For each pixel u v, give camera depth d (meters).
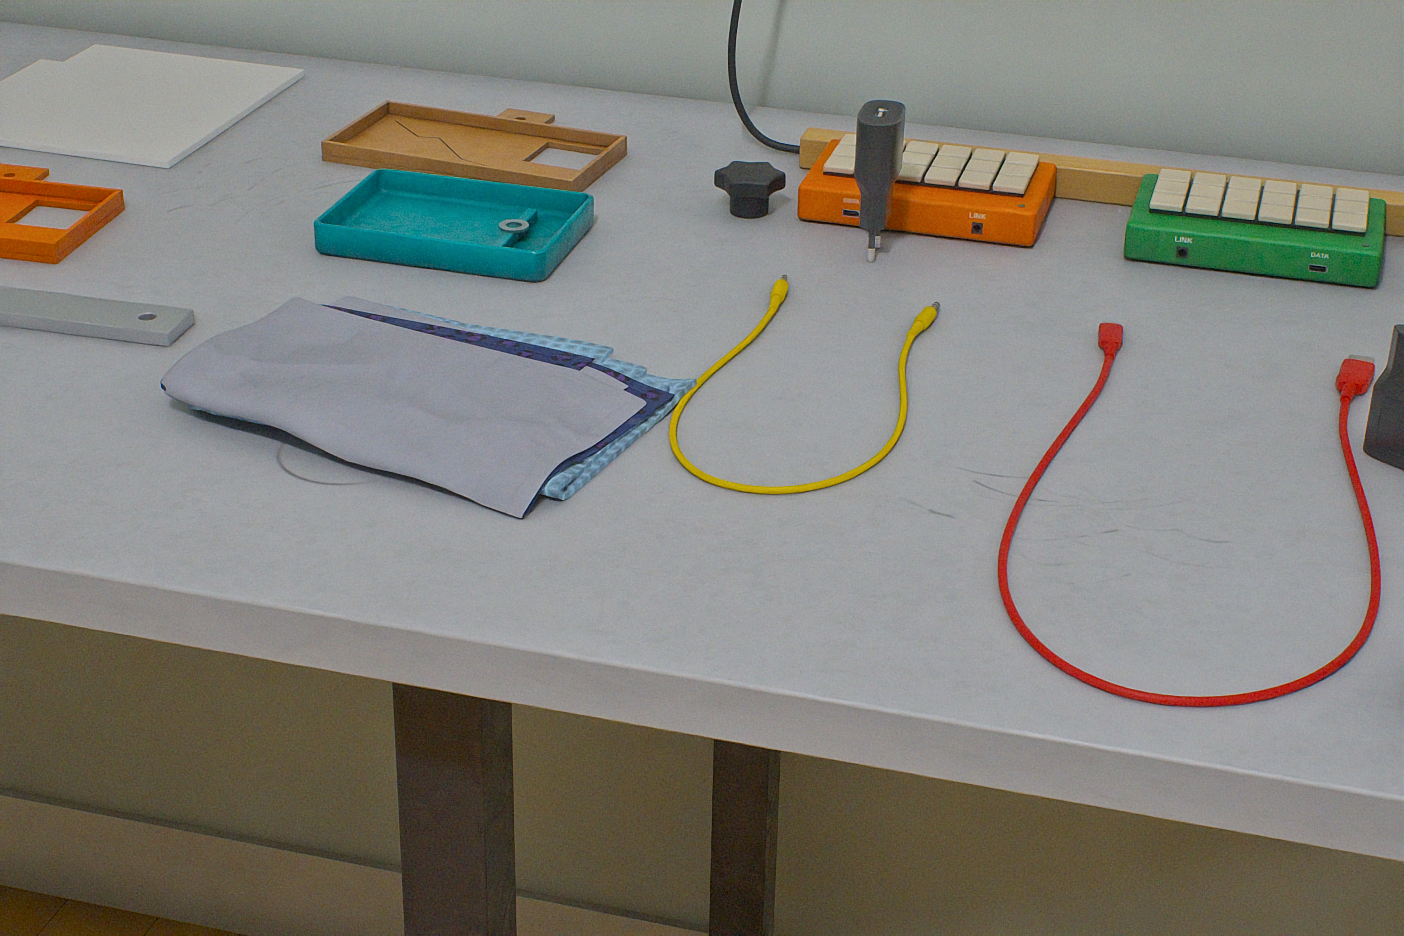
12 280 1.206
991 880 1.702
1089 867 1.673
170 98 1.448
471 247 1.215
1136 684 0.885
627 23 1.484
